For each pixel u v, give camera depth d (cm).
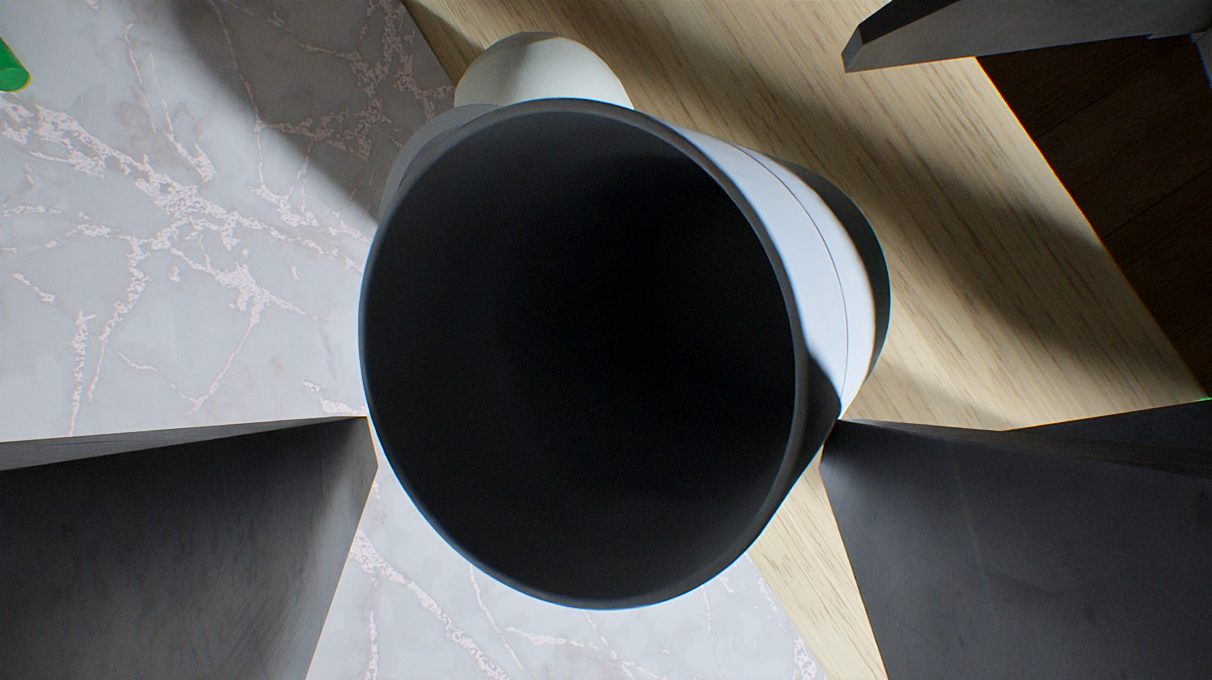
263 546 8.2
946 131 37.1
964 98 37.4
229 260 33.5
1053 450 6.3
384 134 34.8
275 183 34.1
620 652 32.5
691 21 36.8
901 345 35.5
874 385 35.1
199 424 32.4
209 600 7.0
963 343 35.7
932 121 37.1
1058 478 5.9
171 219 33.5
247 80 34.6
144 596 6.0
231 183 33.9
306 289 33.6
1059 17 16.3
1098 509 5.5
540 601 32.6
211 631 7.1
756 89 36.6
